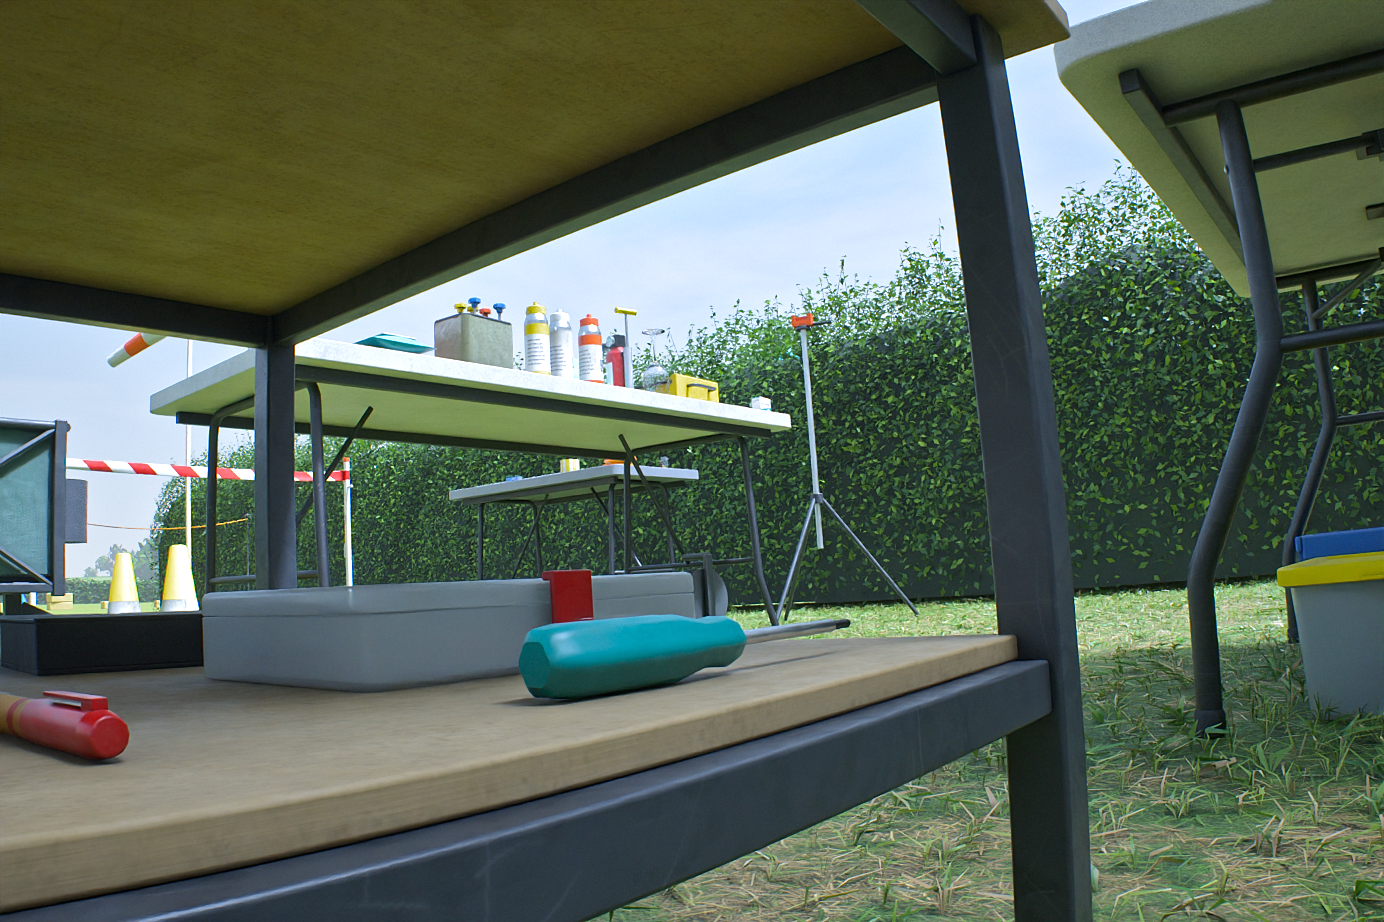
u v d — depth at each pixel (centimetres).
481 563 499.8
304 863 16.1
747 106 56.2
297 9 42.4
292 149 56.8
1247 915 46.6
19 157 52.5
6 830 13.1
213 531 233.3
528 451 325.6
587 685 29.4
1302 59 90.7
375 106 52.7
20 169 54.0
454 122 55.6
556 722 25.1
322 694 34.3
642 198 62.0
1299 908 46.2
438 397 225.6
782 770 25.7
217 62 45.9
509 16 45.1
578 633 29.6
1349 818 60.0
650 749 24.0
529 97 53.4
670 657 31.8
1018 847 42.6
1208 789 74.0
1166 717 109.0
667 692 30.8
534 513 534.0
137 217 63.9
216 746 22.1
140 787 16.9
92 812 14.6
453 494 502.6
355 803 17.5
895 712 31.1
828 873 63.5
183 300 83.3
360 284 80.8
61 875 13.1
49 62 43.2
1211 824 64.2
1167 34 86.9
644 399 271.3
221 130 53.2
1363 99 99.2
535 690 29.2
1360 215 138.4
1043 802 42.1
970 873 60.5
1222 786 74.2
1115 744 88.6
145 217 64.1
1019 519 44.0
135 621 48.1
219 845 15.3
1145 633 219.6
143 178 58.0
